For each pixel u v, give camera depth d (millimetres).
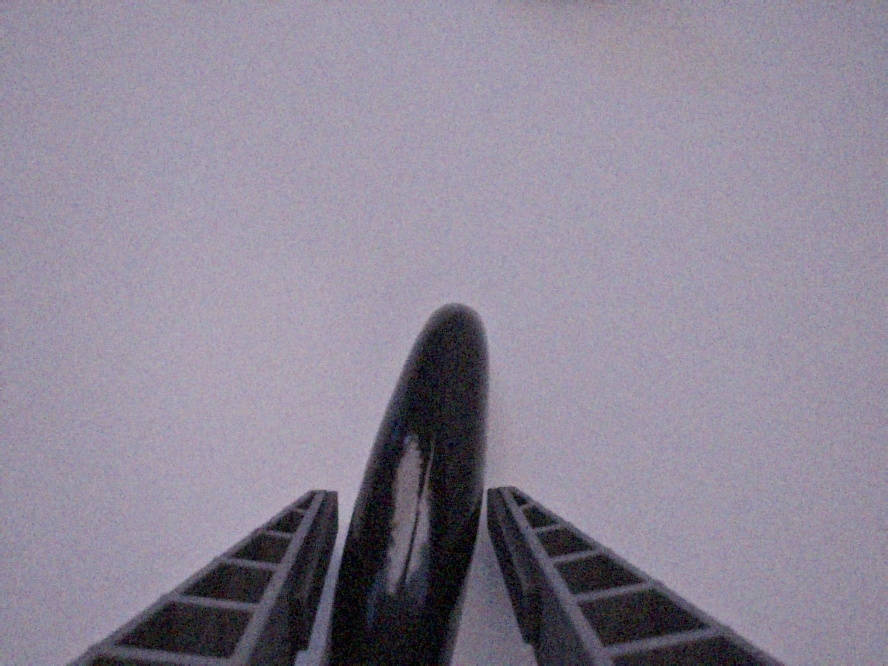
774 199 185
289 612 67
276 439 117
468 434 90
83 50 200
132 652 50
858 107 229
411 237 157
